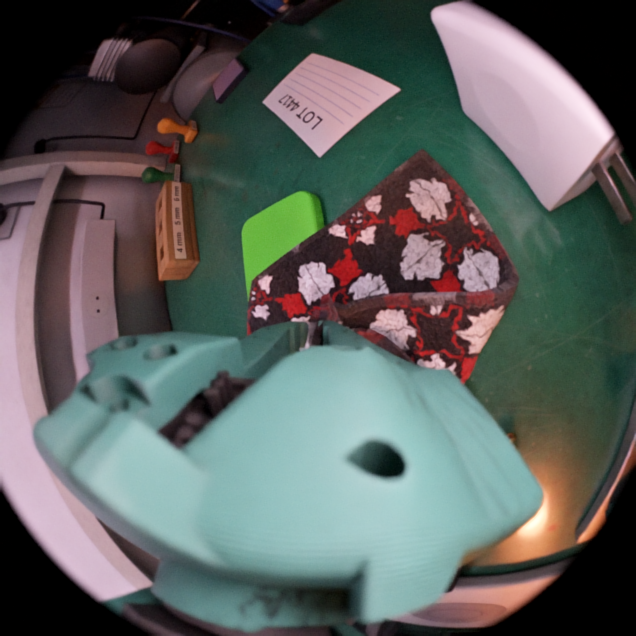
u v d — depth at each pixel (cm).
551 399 6.3
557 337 6.2
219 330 23.1
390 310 9.8
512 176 6.3
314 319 10.7
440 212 8.9
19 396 10.3
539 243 6.3
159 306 35.6
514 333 7.8
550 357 6.5
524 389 7.4
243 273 19.2
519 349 7.6
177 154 29.2
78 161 18.1
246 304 19.4
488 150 6.7
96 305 21.1
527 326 7.3
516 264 7.3
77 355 21.5
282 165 14.9
